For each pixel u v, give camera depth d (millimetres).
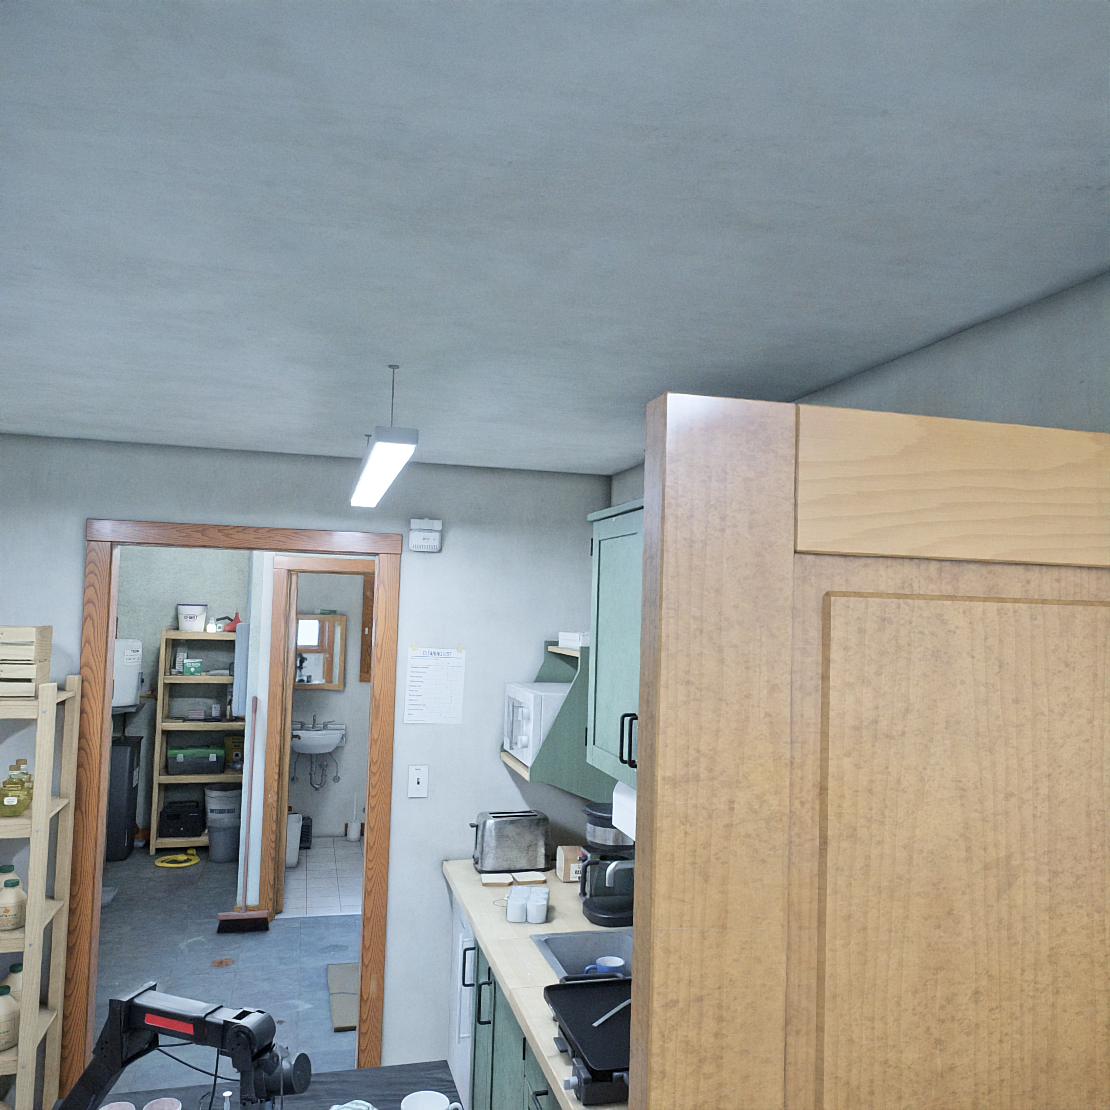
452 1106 1989
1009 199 1171
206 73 945
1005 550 801
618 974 2257
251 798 5292
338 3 828
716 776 724
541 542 3601
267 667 5423
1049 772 806
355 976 4587
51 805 2954
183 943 4985
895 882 763
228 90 975
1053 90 929
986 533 796
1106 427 1392
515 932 2703
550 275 1488
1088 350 1431
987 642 796
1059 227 1249
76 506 3188
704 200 1201
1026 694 803
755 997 725
